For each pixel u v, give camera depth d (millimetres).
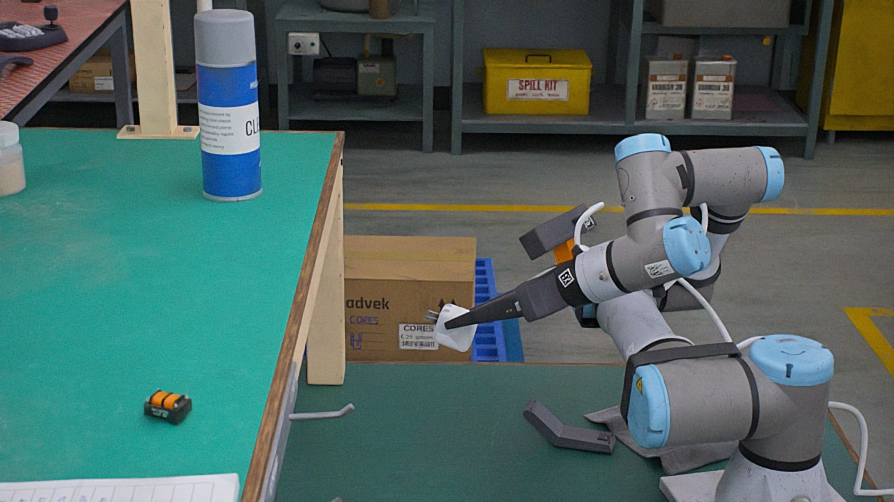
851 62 5297
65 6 4025
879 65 5302
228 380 1007
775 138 5561
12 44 3408
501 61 5264
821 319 3778
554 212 4625
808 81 5665
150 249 1267
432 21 5071
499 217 4566
